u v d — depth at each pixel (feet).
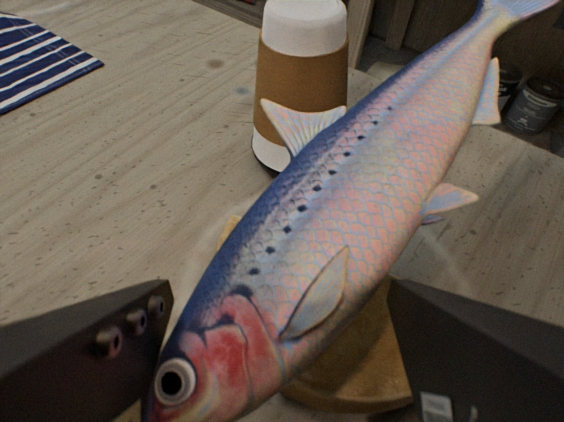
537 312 0.711
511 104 6.000
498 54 6.033
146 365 0.341
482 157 0.980
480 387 0.227
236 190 0.850
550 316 0.708
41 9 1.313
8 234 0.738
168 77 1.106
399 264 0.757
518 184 0.926
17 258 0.707
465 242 0.803
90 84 1.059
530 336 0.216
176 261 0.727
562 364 0.175
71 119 0.962
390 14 6.638
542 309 0.716
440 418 0.282
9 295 0.661
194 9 1.388
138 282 0.694
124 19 1.306
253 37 1.287
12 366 0.173
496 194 0.899
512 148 1.012
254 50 1.234
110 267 0.709
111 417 0.269
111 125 0.958
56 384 0.203
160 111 1.006
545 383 0.171
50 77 1.054
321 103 0.713
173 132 0.957
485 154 0.988
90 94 1.031
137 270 0.709
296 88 0.687
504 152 0.999
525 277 0.759
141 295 0.329
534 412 0.178
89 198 0.807
